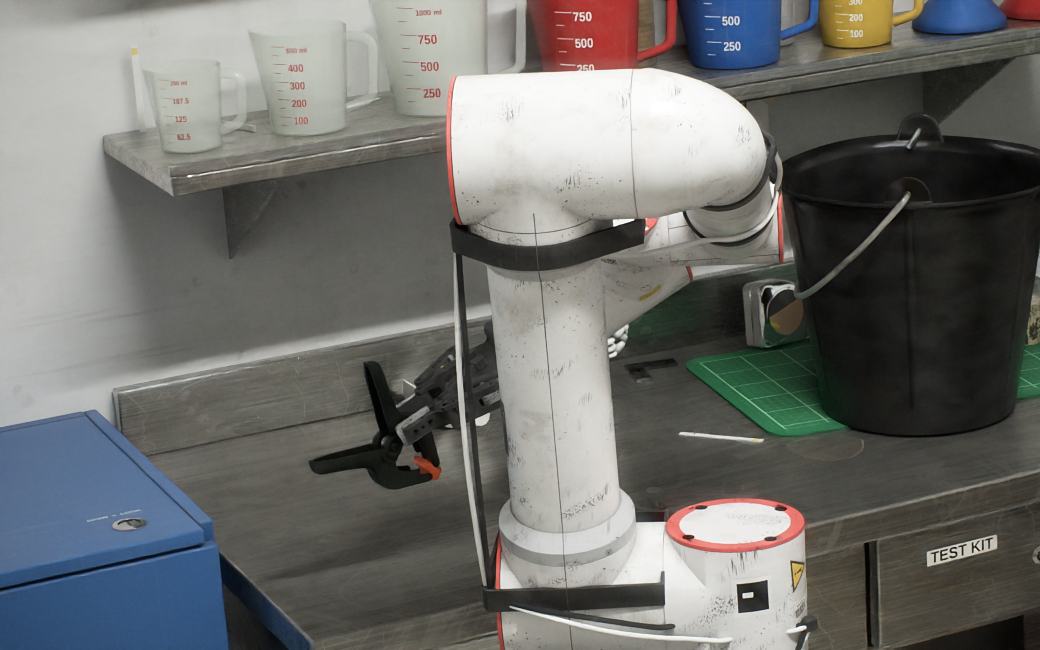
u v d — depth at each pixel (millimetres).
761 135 2105
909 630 2744
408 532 2686
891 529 2683
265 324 3001
